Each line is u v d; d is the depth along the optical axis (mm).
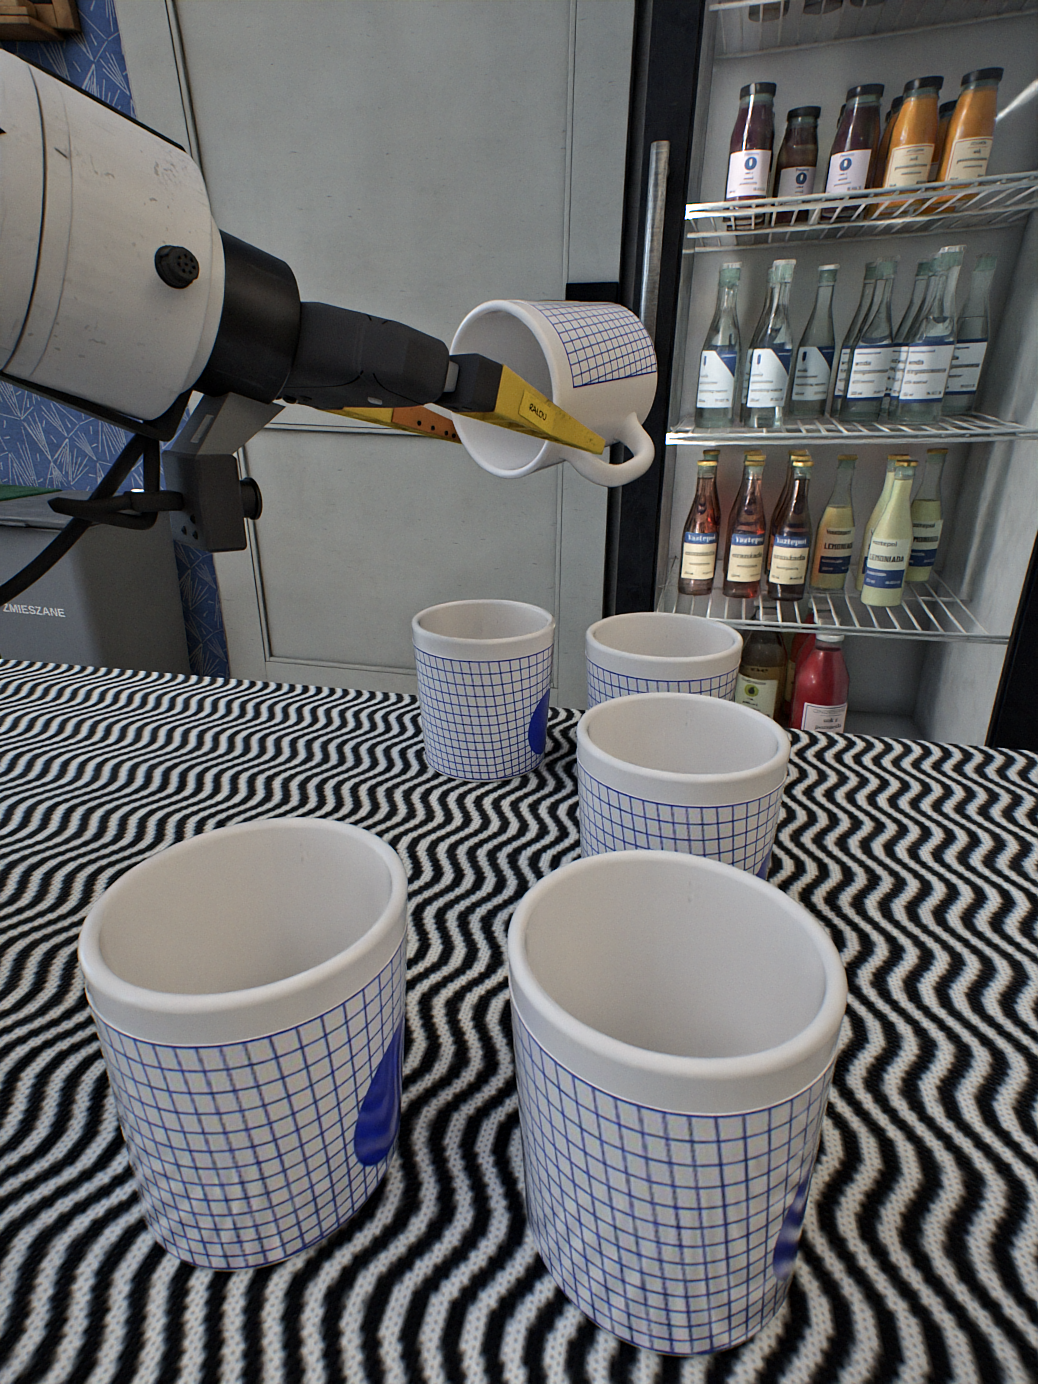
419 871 392
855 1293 229
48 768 493
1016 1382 214
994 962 343
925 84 1219
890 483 1455
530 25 1591
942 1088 286
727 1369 212
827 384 1482
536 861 399
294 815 440
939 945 350
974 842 422
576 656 1967
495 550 1939
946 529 1676
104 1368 215
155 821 437
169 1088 206
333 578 2066
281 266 327
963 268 1533
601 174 1624
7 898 380
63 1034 307
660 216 1076
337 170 1748
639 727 369
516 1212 244
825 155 1525
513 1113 272
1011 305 1500
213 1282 230
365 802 452
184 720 554
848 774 485
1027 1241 243
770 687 1675
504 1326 219
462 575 1980
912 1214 248
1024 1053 302
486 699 448
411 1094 279
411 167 1712
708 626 468
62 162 259
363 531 2003
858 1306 226
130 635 1995
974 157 1228
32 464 2202
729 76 1521
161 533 2064
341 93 1701
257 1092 207
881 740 527
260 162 1779
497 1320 220
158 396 302
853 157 1252
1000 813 448
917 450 1641
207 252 286
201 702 582
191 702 582
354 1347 216
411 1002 315
